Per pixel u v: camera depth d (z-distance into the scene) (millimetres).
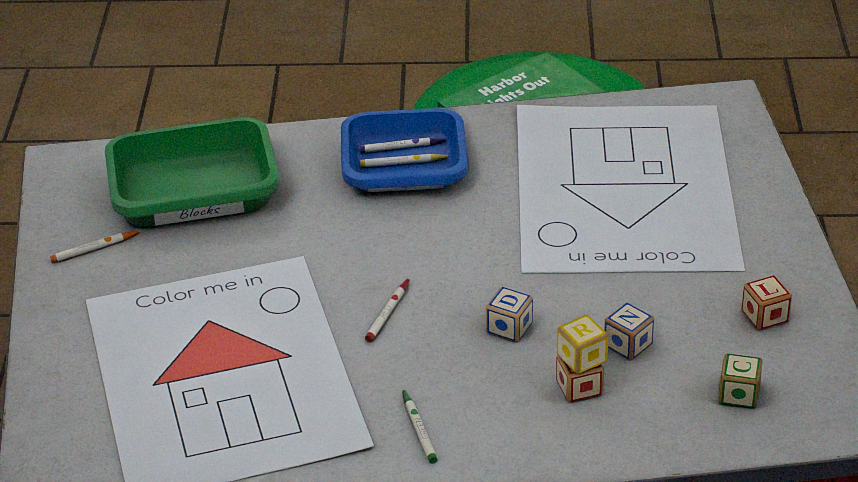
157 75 3012
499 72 2454
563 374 1675
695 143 1980
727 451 1630
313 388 1705
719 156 1961
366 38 3079
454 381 1709
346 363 1732
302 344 1752
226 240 1878
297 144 2002
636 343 1713
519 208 1904
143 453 1647
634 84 2433
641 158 1962
